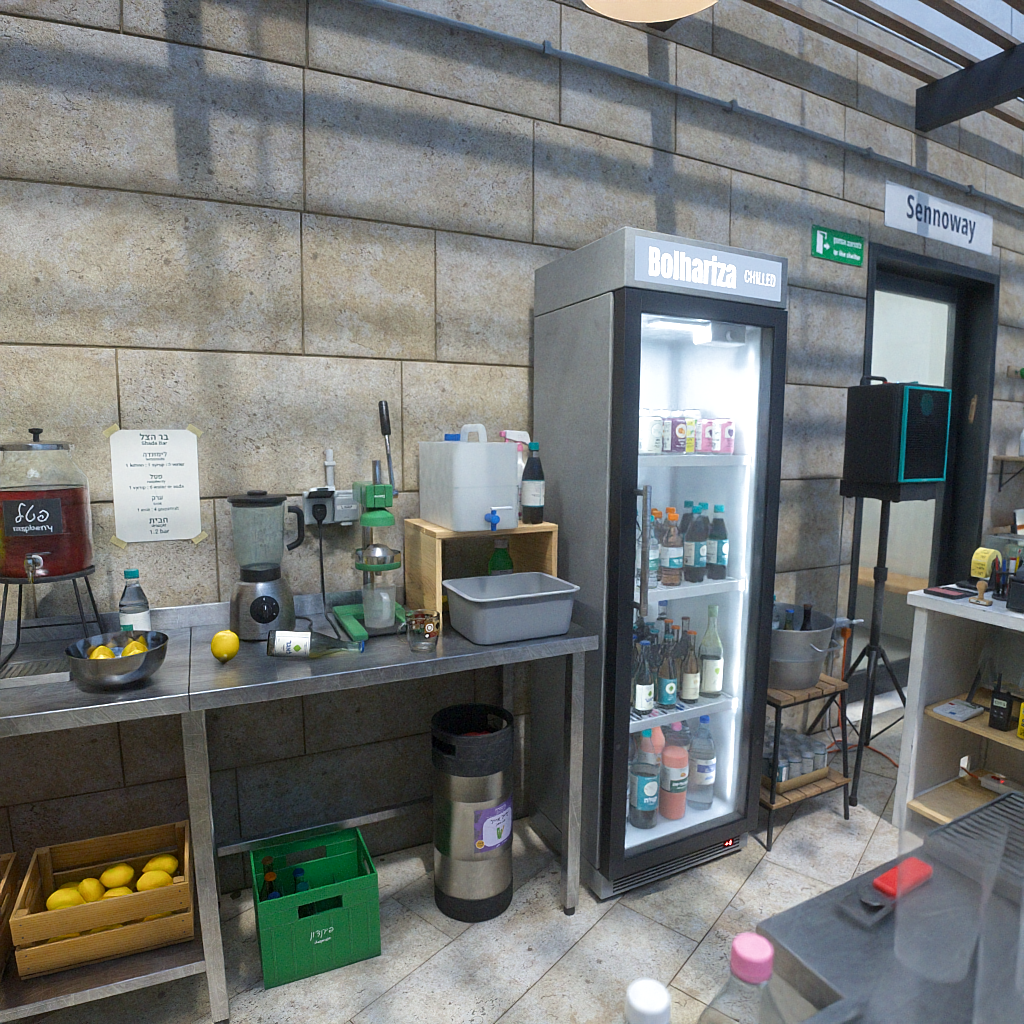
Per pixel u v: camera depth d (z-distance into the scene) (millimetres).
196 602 1790
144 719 1763
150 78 1591
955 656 2267
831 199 2676
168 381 1698
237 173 1709
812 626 2394
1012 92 2494
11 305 1523
